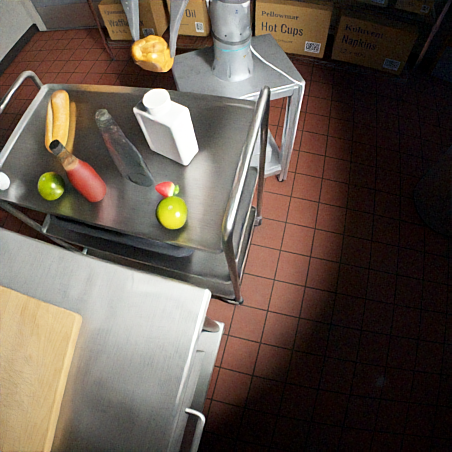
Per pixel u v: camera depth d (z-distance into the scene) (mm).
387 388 1237
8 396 461
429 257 1456
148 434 457
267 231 1557
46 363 485
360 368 1283
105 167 771
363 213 1568
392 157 1690
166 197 663
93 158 785
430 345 1292
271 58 1062
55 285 564
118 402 479
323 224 1556
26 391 465
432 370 1246
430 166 1658
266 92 687
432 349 1284
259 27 1681
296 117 1182
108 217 715
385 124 1784
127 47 2199
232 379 1301
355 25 1510
